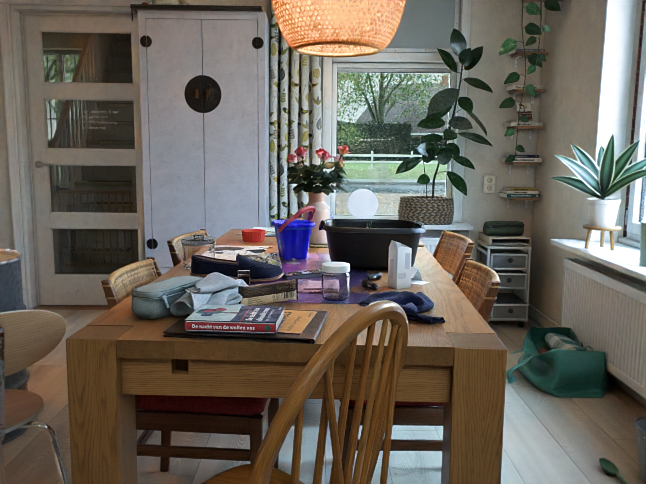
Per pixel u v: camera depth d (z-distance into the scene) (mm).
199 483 2279
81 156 4667
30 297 4705
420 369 1411
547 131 4354
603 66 3526
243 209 4185
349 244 2217
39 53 4563
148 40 4030
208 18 4013
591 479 2340
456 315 1648
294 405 891
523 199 4438
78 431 1445
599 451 2559
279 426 887
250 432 1858
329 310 1686
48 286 4804
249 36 4030
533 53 4036
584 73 3762
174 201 4177
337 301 1783
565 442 2633
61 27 4538
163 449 1897
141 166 4677
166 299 1567
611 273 3223
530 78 4487
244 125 4108
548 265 4308
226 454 1881
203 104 4087
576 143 3864
